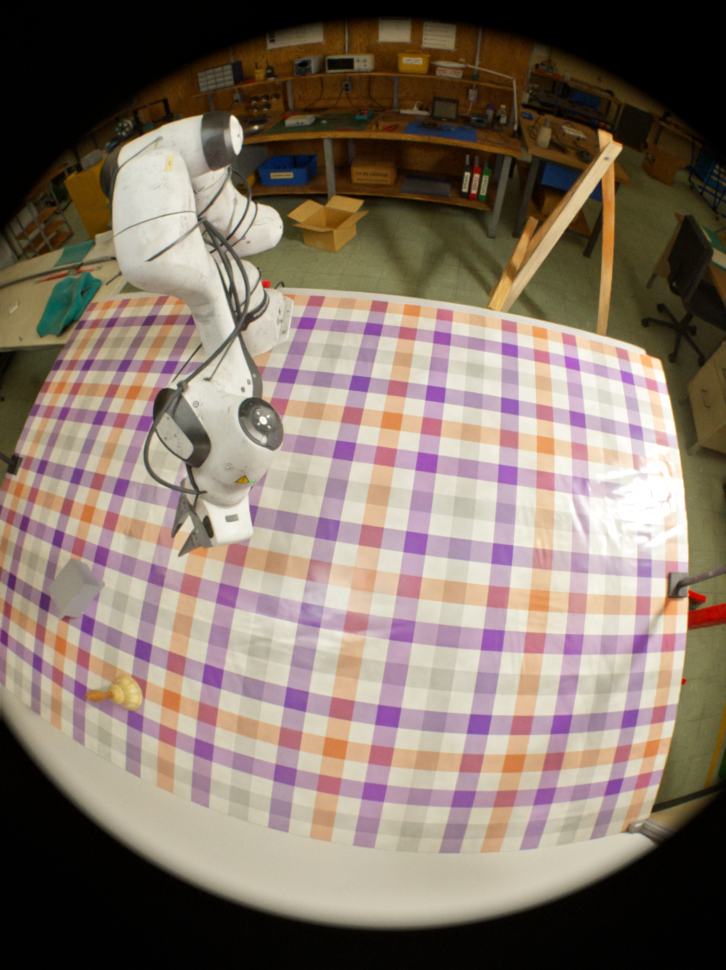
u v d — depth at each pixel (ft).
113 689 2.004
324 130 6.137
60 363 3.290
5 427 6.287
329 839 1.844
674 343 7.338
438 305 3.497
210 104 6.497
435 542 2.676
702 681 4.658
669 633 2.396
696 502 5.891
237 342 1.774
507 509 2.769
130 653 2.290
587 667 2.338
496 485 2.835
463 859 1.701
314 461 2.881
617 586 2.553
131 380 3.164
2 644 2.135
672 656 2.324
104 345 3.350
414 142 7.936
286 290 3.564
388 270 7.708
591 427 3.038
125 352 3.298
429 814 1.947
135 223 1.079
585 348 3.359
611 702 2.225
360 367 3.195
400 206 8.779
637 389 3.211
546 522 2.735
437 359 3.240
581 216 7.969
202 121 1.098
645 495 2.821
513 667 2.358
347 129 6.132
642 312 7.639
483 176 7.200
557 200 7.377
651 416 3.106
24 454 2.867
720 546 5.568
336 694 2.285
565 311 7.434
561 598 2.530
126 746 1.992
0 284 4.967
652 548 2.656
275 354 3.244
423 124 6.187
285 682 2.301
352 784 2.037
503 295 4.866
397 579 2.580
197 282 1.441
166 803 1.697
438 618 2.486
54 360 6.967
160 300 3.564
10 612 2.271
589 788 1.962
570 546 2.669
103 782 1.555
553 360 3.283
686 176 13.144
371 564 2.614
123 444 2.915
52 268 4.839
